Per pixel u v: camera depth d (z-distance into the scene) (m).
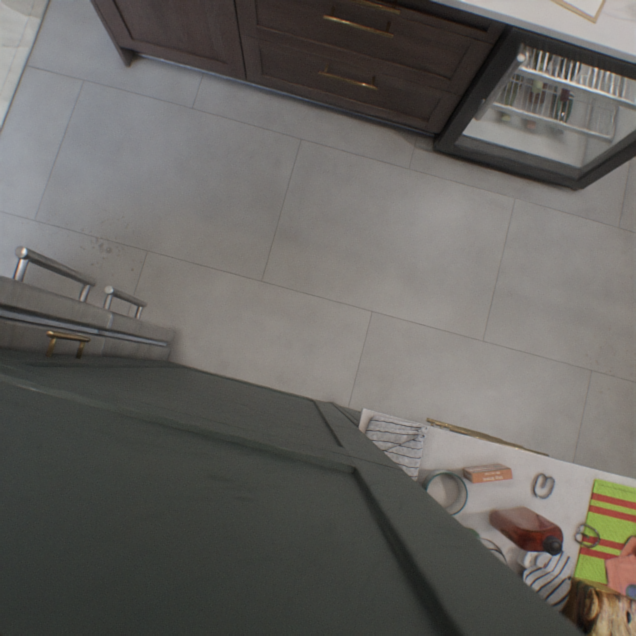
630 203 2.243
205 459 0.462
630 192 2.248
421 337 2.123
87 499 0.282
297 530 0.328
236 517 0.322
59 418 0.469
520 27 1.351
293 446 0.618
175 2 1.682
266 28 1.697
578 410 2.128
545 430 2.111
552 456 2.101
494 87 1.622
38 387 0.579
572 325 2.166
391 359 2.106
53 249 2.075
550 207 2.218
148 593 0.197
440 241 2.173
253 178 2.156
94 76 2.164
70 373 0.827
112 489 0.311
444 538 0.370
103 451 0.395
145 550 0.237
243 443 0.585
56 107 2.140
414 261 2.157
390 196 2.182
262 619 0.201
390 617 0.234
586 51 1.355
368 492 0.485
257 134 2.177
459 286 2.156
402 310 2.131
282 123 2.189
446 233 2.178
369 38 1.621
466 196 2.201
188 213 2.123
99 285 2.070
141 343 1.638
